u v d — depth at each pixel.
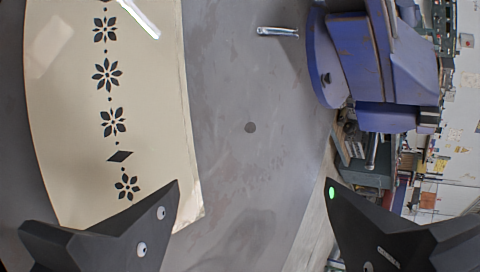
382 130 0.372
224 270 0.197
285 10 0.238
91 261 0.053
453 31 1.097
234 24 0.181
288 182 0.271
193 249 0.167
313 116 0.309
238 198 0.204
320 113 0.327
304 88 0.282
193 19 0.150
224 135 0.184
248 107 0.204
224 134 0.184
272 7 0.219
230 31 0.178
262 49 0.212
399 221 0.072
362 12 0.220
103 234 0.068
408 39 0.258
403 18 1.081
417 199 3.380
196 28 0.153
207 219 0.177
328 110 0.352
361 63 0.274
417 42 0.263
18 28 0.065
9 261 0.061
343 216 0.097
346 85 0.322
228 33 0.177
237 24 0.183
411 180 3.414
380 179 2.730
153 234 0.092
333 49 0.277
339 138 2.467
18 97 0.072
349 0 0.221
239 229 0.208
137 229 0.080
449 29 1.108
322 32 0.272
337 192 0.104
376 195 3.653
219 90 0.176
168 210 0.107
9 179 0.069
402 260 0.055
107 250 0.061
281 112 0.245
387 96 0.302
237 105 0.193
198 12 0.152
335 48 0.274
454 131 2.193
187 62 0.151
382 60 0.253
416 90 0.247
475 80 1.466
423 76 0.241
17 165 0.073
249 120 0.206
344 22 0.233
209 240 0.180
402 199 3.505
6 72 0.065
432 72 0.247
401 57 0.239
